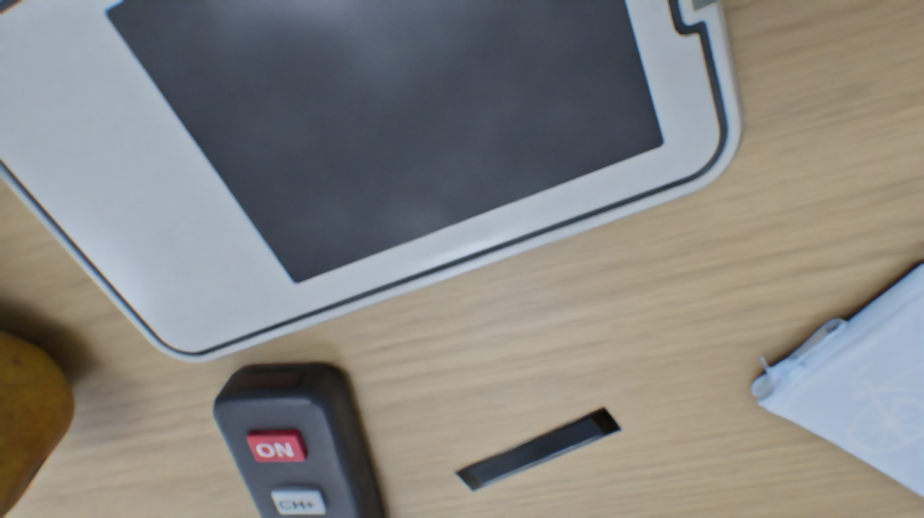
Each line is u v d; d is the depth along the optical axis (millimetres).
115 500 248
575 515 231
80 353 202
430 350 190
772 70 136
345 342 191
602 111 119
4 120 129
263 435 184
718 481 214
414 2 110
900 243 157
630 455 210
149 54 119
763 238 159
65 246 146
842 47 132
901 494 211
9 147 133
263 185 134
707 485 216
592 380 192
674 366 186
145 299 154
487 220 134
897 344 160
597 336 182
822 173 148
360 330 187
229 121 126
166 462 231
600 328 180
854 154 145
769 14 130
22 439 168
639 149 123
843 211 153
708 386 190
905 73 134
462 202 132
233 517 248
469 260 141
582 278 171
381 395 203
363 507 209
